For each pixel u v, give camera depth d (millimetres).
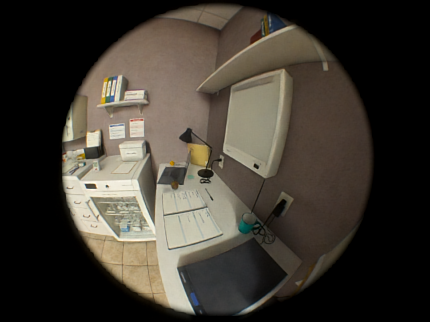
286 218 377
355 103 94
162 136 1029
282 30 106
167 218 459
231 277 206
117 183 455
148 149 1000
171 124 1028
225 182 906
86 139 536
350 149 146
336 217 169
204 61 872
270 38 160
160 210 512
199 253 322
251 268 236
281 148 391
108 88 435
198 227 446
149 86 753
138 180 542
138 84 684
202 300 114
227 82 673
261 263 252
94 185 358
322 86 188
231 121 629
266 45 203
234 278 201
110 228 478
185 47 697
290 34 105
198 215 523
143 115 847
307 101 266
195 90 992
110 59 345
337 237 135
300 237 287
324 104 207
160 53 622
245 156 525
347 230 108
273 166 407
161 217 467
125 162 684
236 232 449
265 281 173
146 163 808
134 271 377
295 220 332
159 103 881
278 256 292
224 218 539
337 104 160
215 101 994
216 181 926
